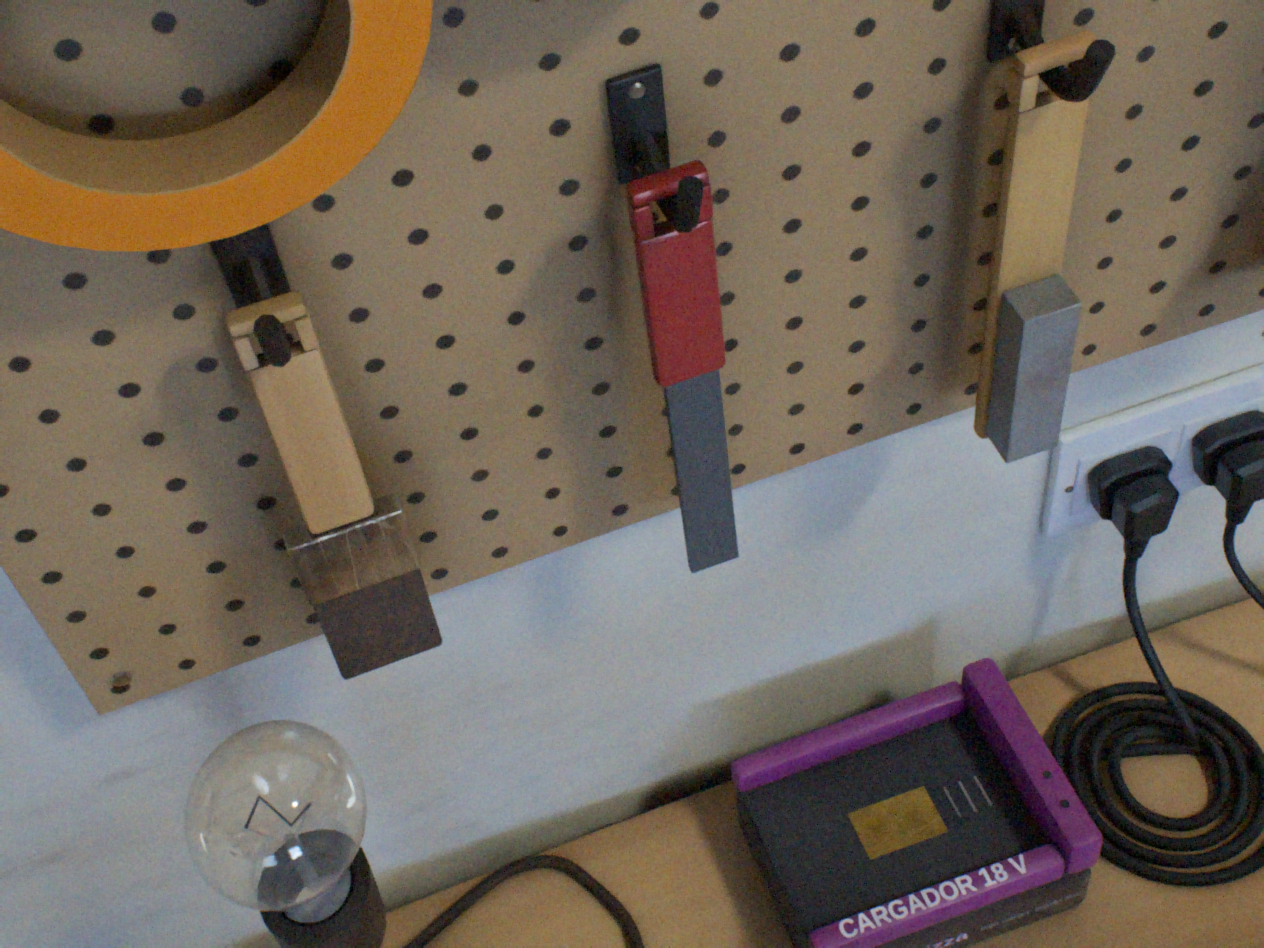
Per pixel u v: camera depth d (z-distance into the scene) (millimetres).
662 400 646
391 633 630
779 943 844
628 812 926
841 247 616
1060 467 800
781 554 792
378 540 591
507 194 545
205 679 716
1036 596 897
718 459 622
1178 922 830
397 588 613
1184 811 863
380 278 553
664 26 516
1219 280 705
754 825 840
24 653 665
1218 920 828
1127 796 861
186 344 547
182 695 718
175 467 586
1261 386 801
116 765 738
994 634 913
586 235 570
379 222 536
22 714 692
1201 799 866
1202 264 694
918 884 808
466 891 880
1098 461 802
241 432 584
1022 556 863
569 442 647
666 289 552
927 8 546
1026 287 615
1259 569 951
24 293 511
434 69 500
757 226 594
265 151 461
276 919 609
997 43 563
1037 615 913
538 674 798
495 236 556
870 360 670
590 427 644
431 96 507
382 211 533
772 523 771
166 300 531
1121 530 808
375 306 562
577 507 678
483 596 739
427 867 896
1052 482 811
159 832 787
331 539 583
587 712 837
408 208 535
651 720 863
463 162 529
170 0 456
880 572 831
